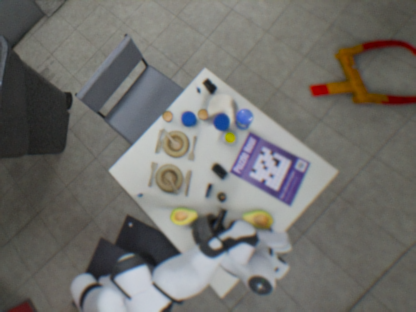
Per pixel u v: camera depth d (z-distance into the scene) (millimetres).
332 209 1731
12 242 2437
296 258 1711
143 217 2146
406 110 1771
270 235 1145
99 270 1479
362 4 2082
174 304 1856
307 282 1655
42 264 2278
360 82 1858
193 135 1576
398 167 1690
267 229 1284
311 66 2073
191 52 2483
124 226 2160
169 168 1529
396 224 1611
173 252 1970
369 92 1875
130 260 963
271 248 1076
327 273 1638
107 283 1320
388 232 1610
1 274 2362
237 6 2467
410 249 1562
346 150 1811
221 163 1469
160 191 1532
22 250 2380
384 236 1610
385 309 1520
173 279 880
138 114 1993
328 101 1950
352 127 1842
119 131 2001
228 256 1035
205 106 1608
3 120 1729
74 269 2178
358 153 1782
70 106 2698
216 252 947
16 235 2449
